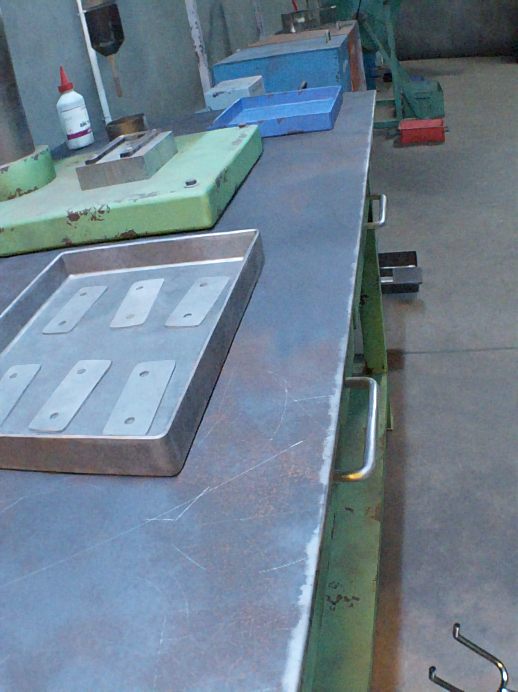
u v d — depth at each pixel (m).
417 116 3.986
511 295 1.958
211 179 0.608
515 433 1.429
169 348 0.419
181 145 0.764
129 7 1.671
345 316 0.424
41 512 0.307
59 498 0.314
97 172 0.651
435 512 1.276
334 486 0.519
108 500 0.308
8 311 0.464
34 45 1.198
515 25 6.302
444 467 1.381
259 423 0.343
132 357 0.417
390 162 3.340
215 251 0.523
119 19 0.610
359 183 0.654
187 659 0.224
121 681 0.217
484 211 2.572
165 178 0.639
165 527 0.287
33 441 0.318
